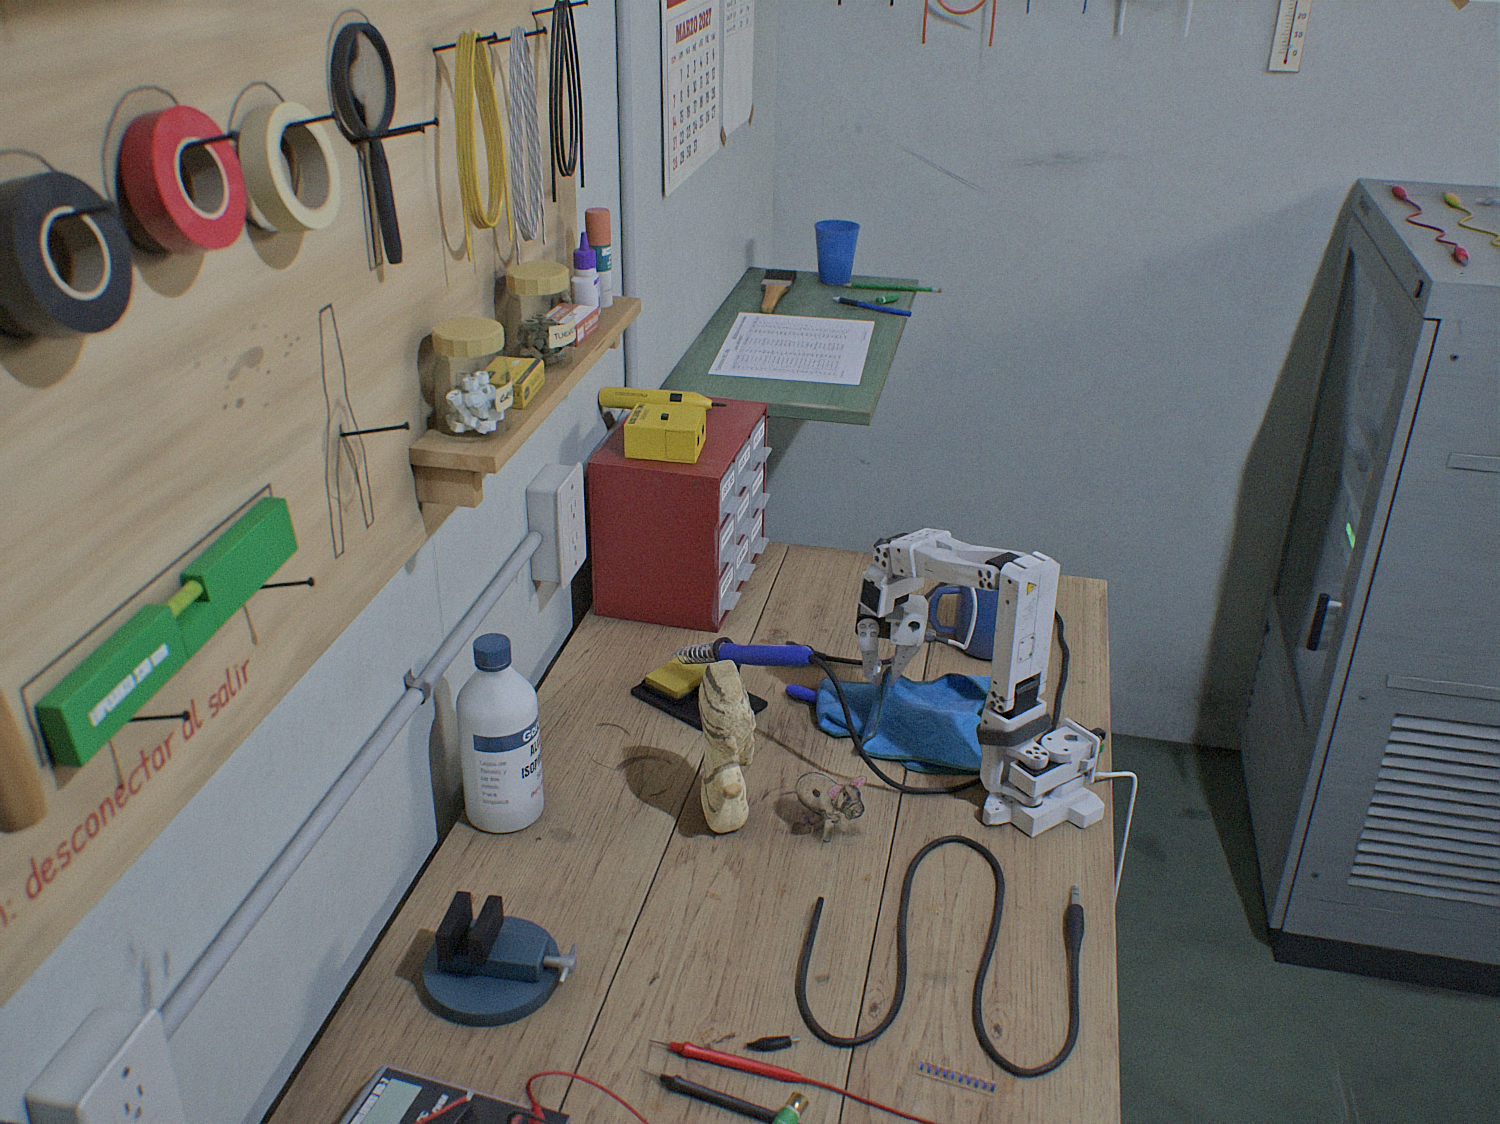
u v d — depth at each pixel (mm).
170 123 721
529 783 1276
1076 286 2580
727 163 2217
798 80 2516
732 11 2126
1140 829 2719
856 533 2910
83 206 658
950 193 2551
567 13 1254
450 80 1097
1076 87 2423
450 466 1098
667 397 1662
